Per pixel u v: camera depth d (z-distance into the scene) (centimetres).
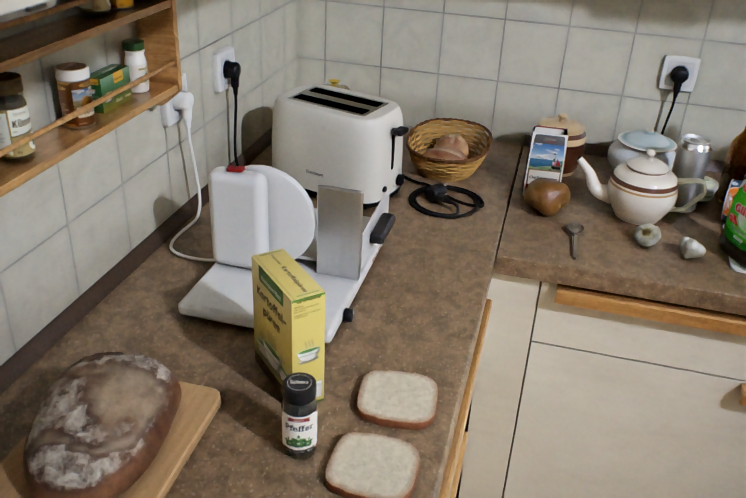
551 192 151.2
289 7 184.4
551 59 180.5
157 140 132.5
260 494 87.2
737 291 132.4
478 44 183.2
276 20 177.5
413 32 185.9
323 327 96.1
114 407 86.2
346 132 146.6
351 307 122.1
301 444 91.0
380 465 90.6
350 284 122.6
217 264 126.0
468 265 135.8
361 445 93.3
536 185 152.6
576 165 173.0
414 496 88.1
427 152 170.0
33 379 102.9
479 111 190.8
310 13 190.3
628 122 182.7
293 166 156.2
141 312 118.0
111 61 115.0
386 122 148.2
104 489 81.1
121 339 111.7
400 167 158.2
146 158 129.8
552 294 142.7
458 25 182.3
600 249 143.5
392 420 97.5
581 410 153.2
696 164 153.3
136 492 84.6
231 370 106.6
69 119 96.9
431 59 187.8
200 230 142.4
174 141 138.6
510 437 161.3
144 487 85.3
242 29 159.7
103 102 103.7
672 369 143.5
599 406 151.6
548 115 186.9
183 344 111.3
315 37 192.8
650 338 141.7
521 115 188.6
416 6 182.8
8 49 87.7
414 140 175.7
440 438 96.7
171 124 133.8
